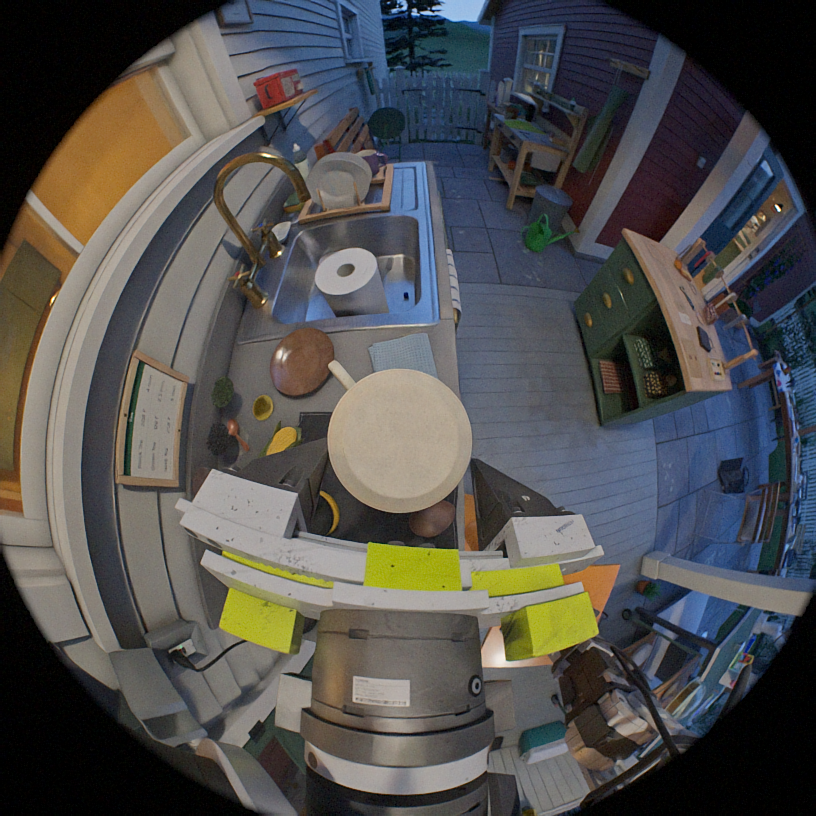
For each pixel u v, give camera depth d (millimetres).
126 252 162
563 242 1718
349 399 144
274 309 563
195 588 304
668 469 1223
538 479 1283
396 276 751
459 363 1461
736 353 1425
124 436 220
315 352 511
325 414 484
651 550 1086
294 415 487
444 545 417
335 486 450
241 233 420
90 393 159
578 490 1251
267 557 65
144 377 273
